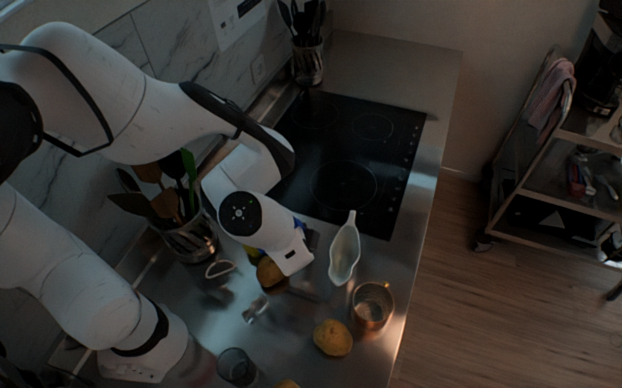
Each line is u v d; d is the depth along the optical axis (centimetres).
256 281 83.8
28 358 58.9
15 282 34.8
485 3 135.6
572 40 131.0
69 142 58.4
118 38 61.6
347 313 78.1
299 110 126.5
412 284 82.1
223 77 99.1
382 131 117.6
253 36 107.7
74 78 27.1
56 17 49.1
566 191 134.8
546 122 126.7
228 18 92.3
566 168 143.1
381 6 154.7
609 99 104.0
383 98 130.7
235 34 97.9
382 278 83.4
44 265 37.5
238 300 80.7
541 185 137.2
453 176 217.2
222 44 93.6
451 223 194.8
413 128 118.2
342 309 78.7
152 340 62.1
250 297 81.2
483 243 166.4
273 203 52.5
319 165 108.0
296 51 125.3
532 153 149.5
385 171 105.5
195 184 97.5
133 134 34.4
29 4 43.7
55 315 41.8
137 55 67.4
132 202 63.4
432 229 192.6
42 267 37.2
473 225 193.4
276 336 75.2
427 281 172.6
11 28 42.4
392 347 72.9
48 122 28.5
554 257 177.9
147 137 35.9
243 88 111.5
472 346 150.9
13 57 25.5
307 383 68.8
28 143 25.4
